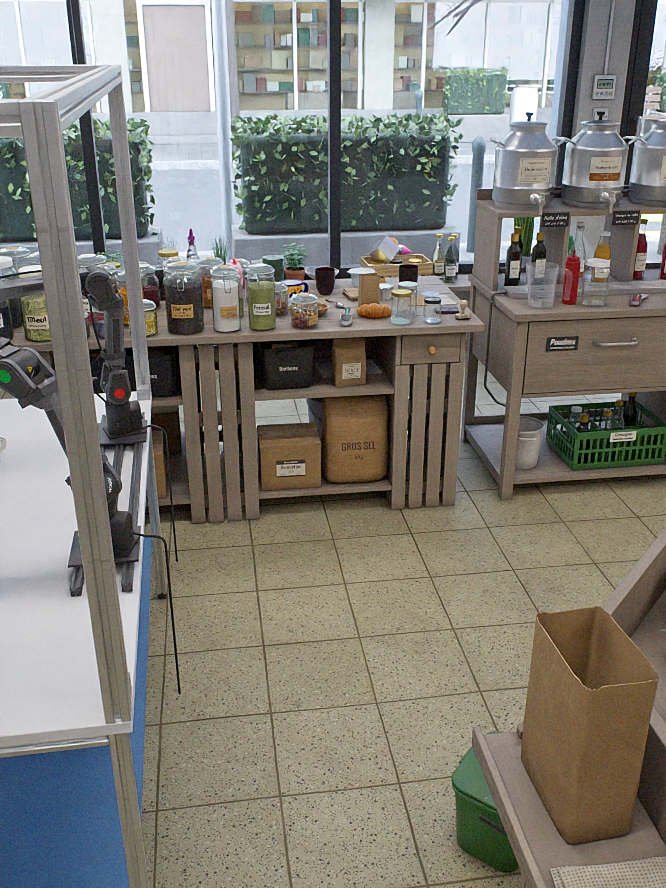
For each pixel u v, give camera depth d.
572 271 3.300
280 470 3.389
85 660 1.525
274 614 2.874
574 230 5.055
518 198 3.428
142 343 2.582
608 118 4.820
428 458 3.430
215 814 2.135
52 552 1.844
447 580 3.053
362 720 2.429
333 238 4.939
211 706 2.480
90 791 1.907
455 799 2.000
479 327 3.198
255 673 2.608
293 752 2.320
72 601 1.684
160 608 2.904
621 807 1.161
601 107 4.790
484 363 3.724
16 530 1.926
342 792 2.197
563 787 1.152
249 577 3.071
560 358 3.351
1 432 2.402
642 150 3.491
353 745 2.343
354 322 3.218
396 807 2.154
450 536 3.321
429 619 2.849
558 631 1.225
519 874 1.980
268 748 2.333
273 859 2.017
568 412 4.106
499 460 3.708
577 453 3.586
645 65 4.750
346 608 2.904
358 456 3.409
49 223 1.071
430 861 2.012
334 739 2.363
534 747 1.239
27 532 1.918
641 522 3.415
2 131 1.012
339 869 1.993
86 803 1.877
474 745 1.341
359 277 3.348
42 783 1.927
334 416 3.358
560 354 3.344
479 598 2.955
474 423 4.060
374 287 3.342
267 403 4.522
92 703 1.427
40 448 2.309
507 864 1.969
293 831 2.089
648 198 3.526
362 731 2.390
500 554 3.205
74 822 1.832
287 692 2.532
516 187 3.414
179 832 2.086
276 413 4.403
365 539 3.302
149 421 2.478
